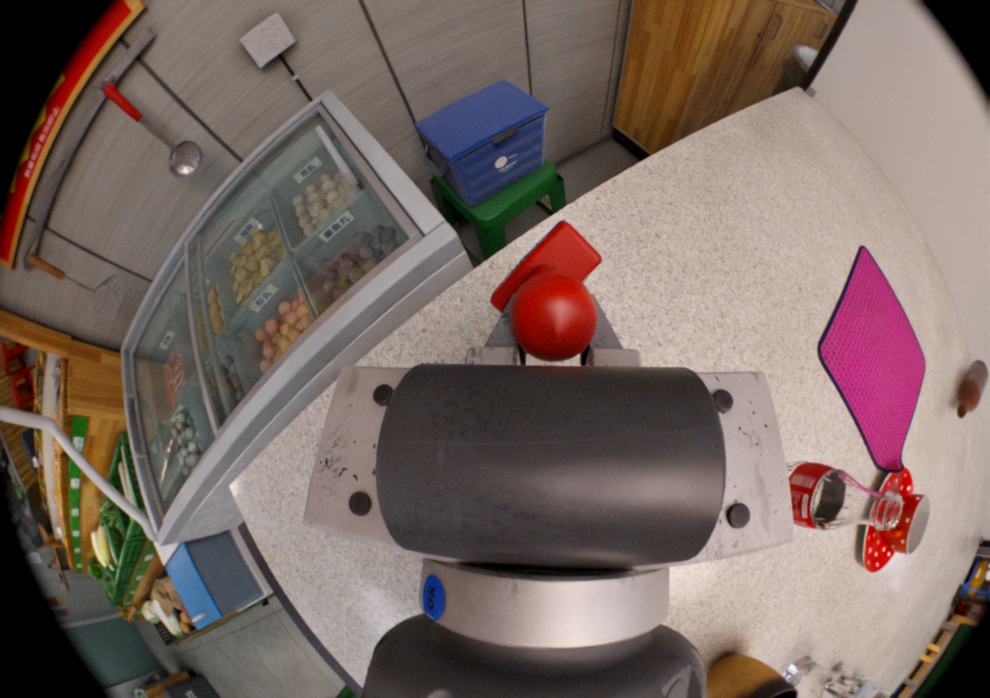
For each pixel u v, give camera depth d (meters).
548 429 0.053
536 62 0.747
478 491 0.051
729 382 0.075
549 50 0.722
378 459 0.054
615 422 0.053
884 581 0.173
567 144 1.223
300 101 0.459
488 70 0.696
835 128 0.327
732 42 0.593
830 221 0.291
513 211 0.812
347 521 0.065
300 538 0.273
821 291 0.276
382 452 0.054
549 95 0.909
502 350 0.105
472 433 0.054
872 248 0.277
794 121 0.332
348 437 0.077
